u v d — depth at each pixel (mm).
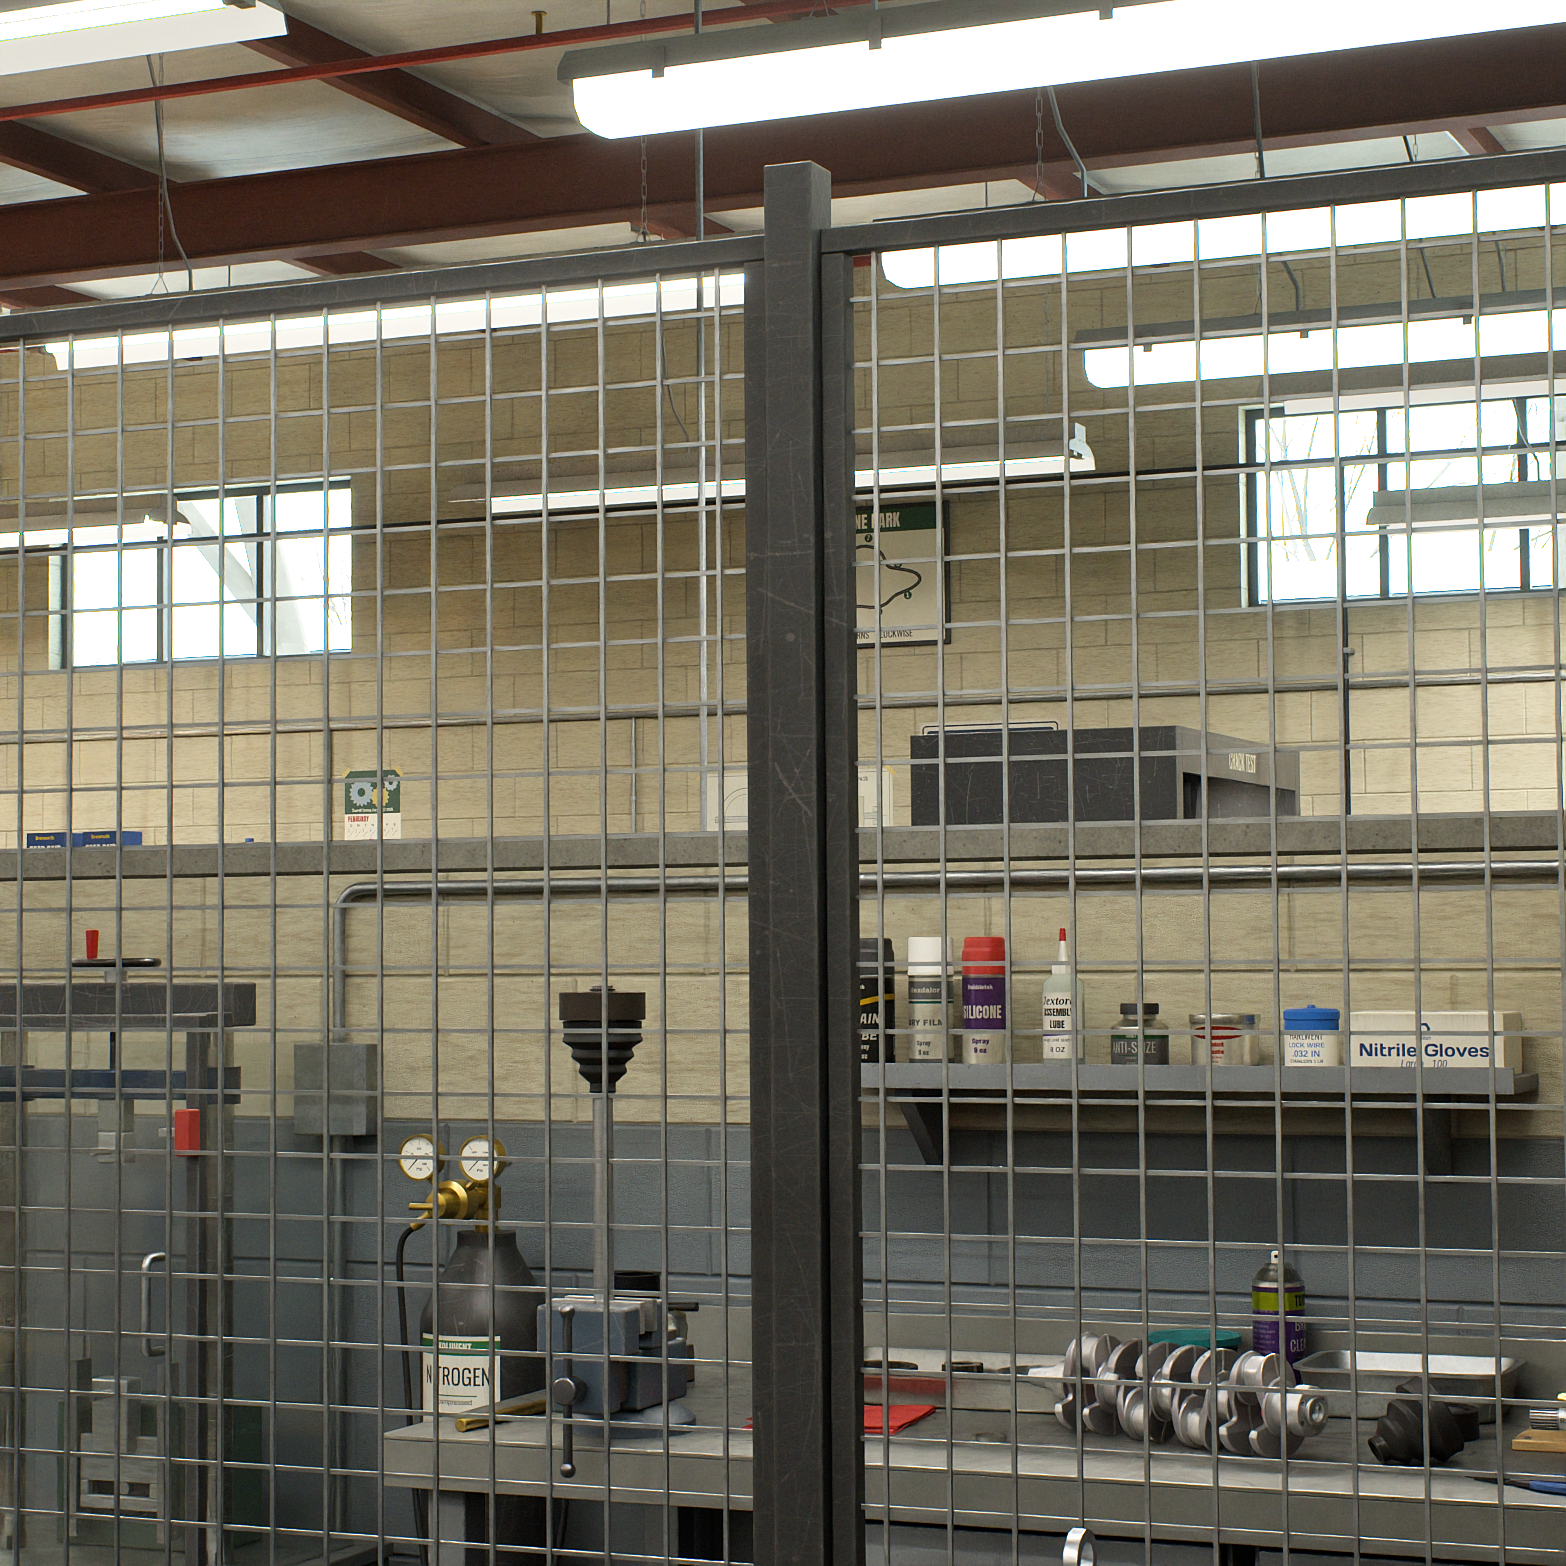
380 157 11184
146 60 9950
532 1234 4444
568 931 4443
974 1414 3833
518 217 10596
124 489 2673
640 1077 4388
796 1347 2372
